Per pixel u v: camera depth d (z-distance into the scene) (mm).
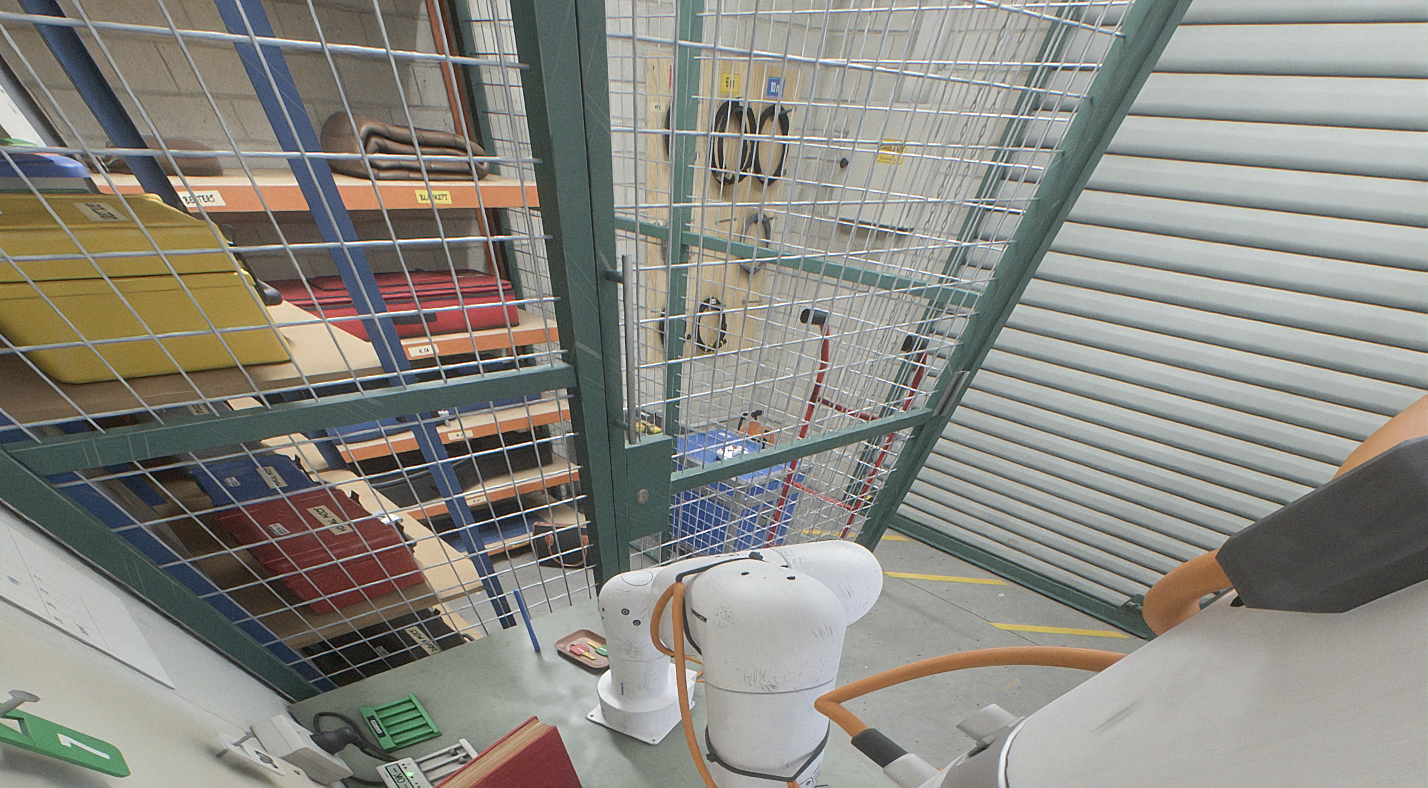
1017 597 2362
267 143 1248
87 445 402
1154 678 54
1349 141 1189
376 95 1279
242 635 601
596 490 718
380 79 1263
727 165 1814
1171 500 1847
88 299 418
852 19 1633
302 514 768
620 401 628
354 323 1390
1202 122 1305
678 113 1041
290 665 691
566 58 371
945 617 2240
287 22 1133
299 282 1390
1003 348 1890
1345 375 1411
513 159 410
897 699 1908
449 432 1726
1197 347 1562
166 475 1033
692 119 1046
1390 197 1199
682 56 972
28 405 427
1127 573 2098
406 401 501
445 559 894
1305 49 1153
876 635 2139
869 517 1317
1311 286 1353
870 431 977
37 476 401
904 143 571
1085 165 729
